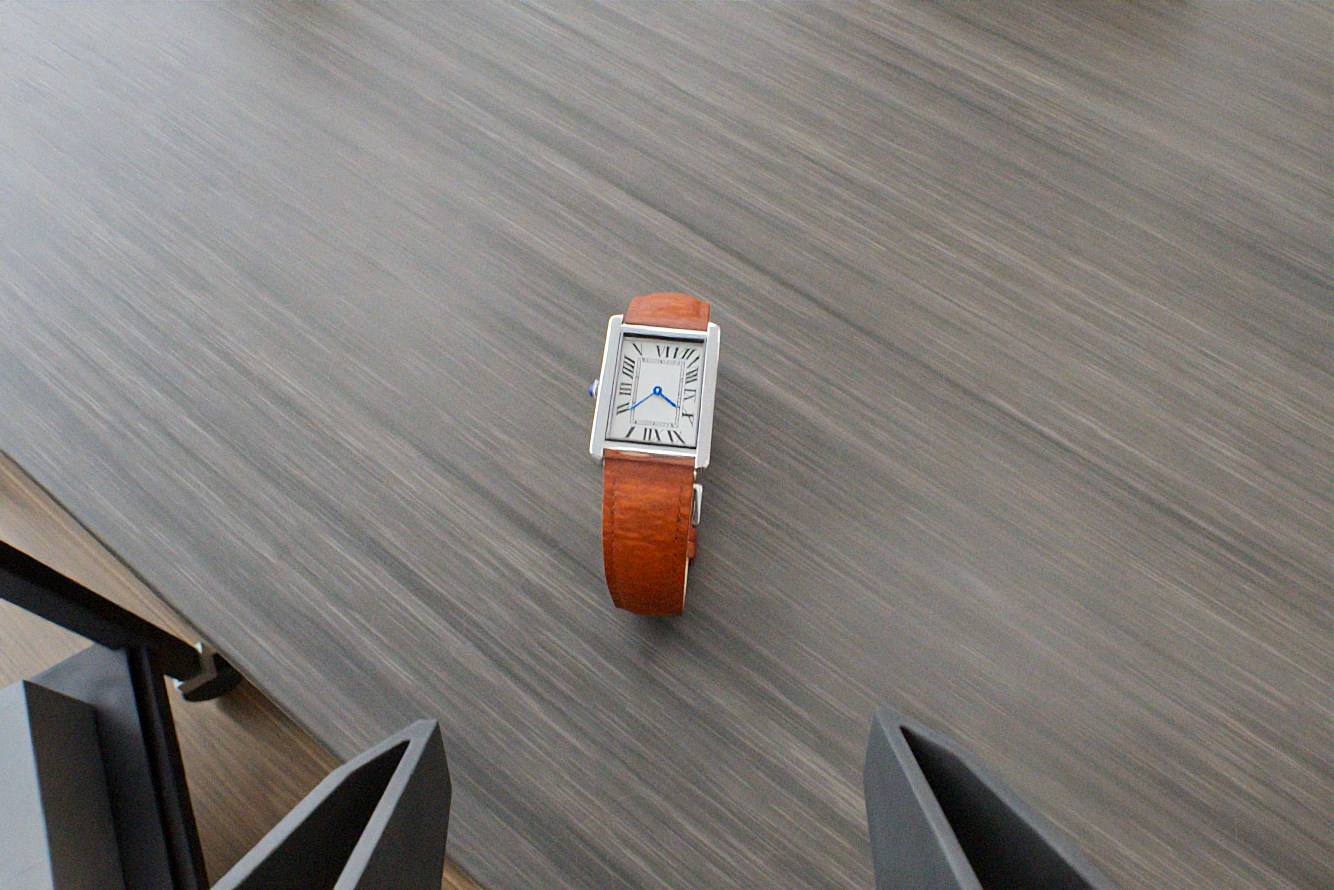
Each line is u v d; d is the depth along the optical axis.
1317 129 0.285
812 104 0.287
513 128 0.282
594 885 0.187
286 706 0.203
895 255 0.261
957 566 0.219
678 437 0.179
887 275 0.258
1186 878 0.188
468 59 0.295
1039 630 0.212
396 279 0.256
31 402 0.237
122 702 0.845
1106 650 0.210
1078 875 0.100
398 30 0.301
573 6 0.307
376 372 0.242
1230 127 0.285
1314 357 0.247
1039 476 0.230
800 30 0.303
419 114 0.284
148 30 0.301
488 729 0.201
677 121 0.283
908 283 0.256
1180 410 0.239
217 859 0.984
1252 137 0.283
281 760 1.032
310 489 0.227
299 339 0.246
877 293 0.255
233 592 0.214
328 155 0.276
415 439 0.233
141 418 0.235
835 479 0.229
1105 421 0.237
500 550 0.220
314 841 0.105
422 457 0.231
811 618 0.213
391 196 0.269
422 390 0.240
